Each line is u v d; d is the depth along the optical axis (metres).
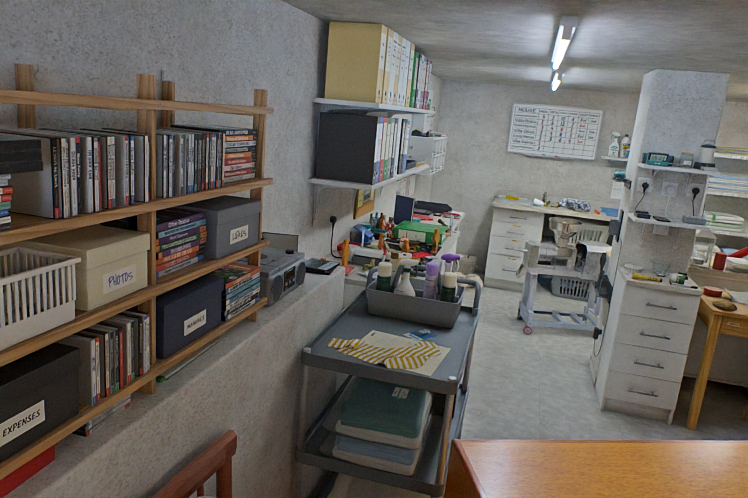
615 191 5.926
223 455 1.348
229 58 1.933
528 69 4.139
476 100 6.114
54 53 1.242
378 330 2.179
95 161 0.946
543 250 4.737
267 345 1.678
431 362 1.938
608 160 5.888
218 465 1.332
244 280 1.542
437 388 1.770
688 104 3.364
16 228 0.814
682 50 2.593
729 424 3.506
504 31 2.507
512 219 5.670
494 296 5.647
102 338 1.034
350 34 2.620
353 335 2.109
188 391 1.284
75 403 0.990
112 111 1.436
